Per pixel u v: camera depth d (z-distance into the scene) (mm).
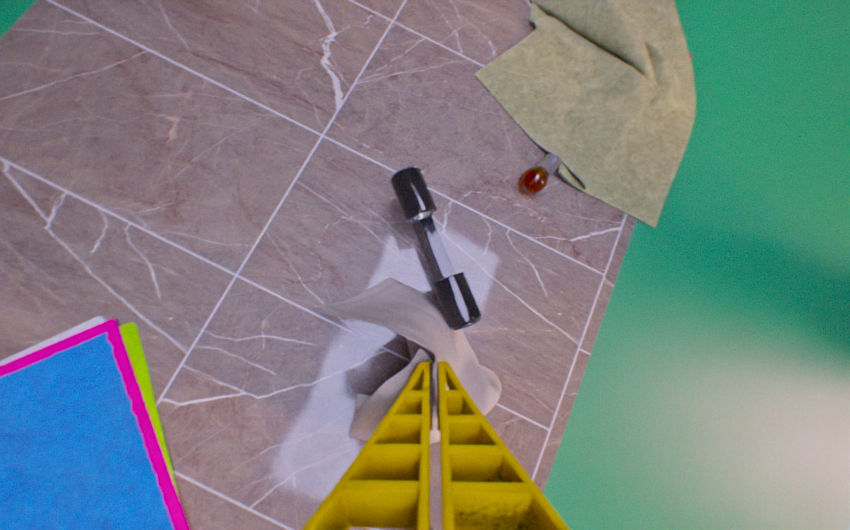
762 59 385
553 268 312
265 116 313
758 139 363
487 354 291
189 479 252
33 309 264
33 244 273
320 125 317
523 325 299
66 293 268
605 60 344
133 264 277
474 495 89
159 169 294
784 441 302
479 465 102
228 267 284
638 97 334
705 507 285
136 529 239
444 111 332
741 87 374
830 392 315
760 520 287
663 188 338
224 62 320
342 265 293
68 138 292
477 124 333
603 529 274
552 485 276
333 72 329
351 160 313
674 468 288
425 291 296
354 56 334
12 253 270
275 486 256
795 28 399
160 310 272
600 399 293
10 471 238
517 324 298
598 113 340
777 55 388
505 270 307
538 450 280
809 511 292
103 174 289
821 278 338
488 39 353
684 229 333
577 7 342
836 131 375
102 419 249
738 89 373
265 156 306
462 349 281
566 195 327
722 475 291
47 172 285
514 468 94
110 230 281
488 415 281
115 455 246
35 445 242
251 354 273
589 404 292
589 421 289
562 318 303
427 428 108
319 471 261
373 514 95
